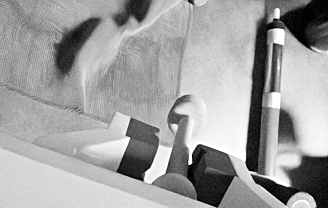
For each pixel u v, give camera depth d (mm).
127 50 350
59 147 56
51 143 56
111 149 69
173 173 72
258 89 397
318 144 418
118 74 347
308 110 416
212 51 382
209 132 376
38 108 325
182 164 86
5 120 316
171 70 364
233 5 393
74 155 55
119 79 347
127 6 343
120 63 347
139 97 353
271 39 386
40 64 326
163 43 362
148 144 76
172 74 365
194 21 378
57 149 55
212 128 377
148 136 80
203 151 87
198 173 82
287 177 402
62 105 323
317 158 416
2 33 317
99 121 341
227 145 381
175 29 368
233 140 384
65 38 334
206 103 377
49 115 328
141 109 353
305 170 410
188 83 372
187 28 371
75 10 339
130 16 336
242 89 391
